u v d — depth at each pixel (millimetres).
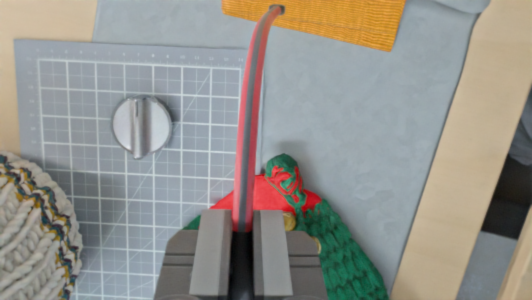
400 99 528
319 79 527
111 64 530
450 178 545
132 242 573
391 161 543
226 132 541
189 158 549
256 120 138
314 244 131
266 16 199
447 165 542
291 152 546
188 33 523
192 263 122
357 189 552
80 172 558
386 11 502
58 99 541
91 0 520
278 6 313
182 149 547
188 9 517
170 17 520
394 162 543
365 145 541
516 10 504
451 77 521
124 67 530
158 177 555
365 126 536
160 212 564
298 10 501
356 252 553
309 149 544
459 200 550
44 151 554
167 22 521
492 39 512
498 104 525
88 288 588
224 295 105
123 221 568
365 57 520
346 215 559
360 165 546
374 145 540
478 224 555
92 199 564
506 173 1254
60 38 530
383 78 524
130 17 522
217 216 133
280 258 117
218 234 126
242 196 132
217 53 523
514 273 580
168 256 125
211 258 117
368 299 560
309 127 539
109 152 551
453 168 542
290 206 543
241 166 134
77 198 564
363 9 503
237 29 520
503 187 1262
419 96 527
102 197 563
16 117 551
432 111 530
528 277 566
